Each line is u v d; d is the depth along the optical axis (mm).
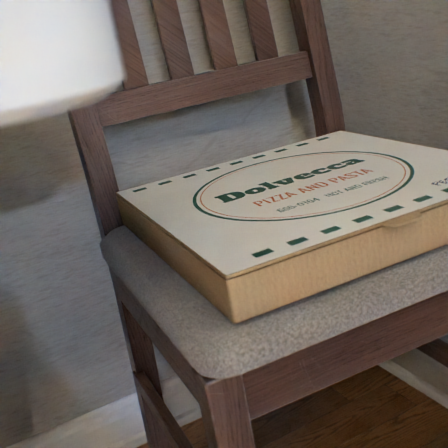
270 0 1074
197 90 904
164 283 656
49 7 204
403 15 930
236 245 587
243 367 542
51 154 964
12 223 961
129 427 1122
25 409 1038
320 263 561
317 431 1083
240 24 1058
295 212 646
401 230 591
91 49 219
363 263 581
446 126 921
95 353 1073
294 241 572
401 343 634
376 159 781
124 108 866
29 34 202
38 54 205
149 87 877
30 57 204
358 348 611
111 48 231
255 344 540
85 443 1089
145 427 1069
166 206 743
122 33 862
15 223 963
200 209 710
